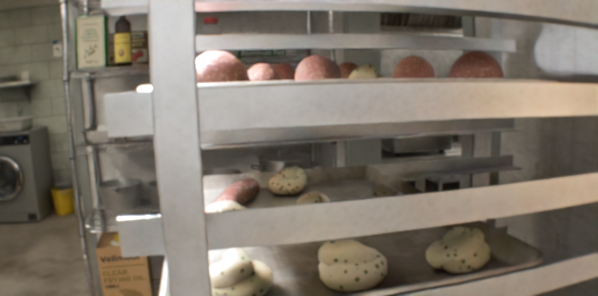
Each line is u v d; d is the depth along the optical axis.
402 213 0.308
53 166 4.671
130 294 2.057
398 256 0.445
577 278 0.361
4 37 4.311
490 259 0.423
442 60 5.472
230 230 0.283
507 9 0.301
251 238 0.287
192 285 0.257
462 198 0.317
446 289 0.327
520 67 0.917
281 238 0.291
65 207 4.372
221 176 0.738
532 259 0.379
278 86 0.275
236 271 0.344
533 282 0.348
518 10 0.303
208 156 2.463
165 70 0.234
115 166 2.358
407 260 0.434
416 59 0.470
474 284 0.333
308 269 0.423
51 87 4.533
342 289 0.363
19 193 4.027
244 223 0.284
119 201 2.148
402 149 2.301
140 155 2.379
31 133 4.025
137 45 2.073
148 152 2.386
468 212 0.320
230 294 0.343
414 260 0.433
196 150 0.245
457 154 2.327
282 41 0.731
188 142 0.243
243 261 0.348
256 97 0.273
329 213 0.296
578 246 0.771
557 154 0.825
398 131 0.802
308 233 0.295
